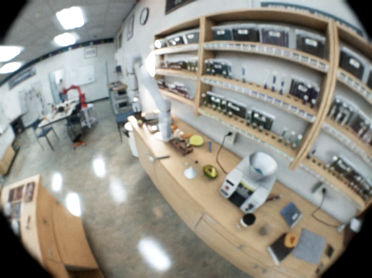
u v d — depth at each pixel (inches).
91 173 57.79
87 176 54.89
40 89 90.22
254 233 13.52
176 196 32.70
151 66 61.70
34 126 47.35
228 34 21.04
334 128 8.49
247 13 14.52
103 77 175.44
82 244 15.56
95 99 182.00
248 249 12.72
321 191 11.93
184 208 31.24
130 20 71.87
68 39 76.58
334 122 8.74
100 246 22.46
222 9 21.03
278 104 16.93
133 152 75.78
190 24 27.64
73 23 47.26
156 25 46.17
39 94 89.21
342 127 7.34
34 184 11.05
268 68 19.64
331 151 11.21
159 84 48.69
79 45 114.41
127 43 90.77
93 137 91.02
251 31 15.55
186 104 37.73
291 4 7.74
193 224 31.09
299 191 18.50
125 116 91.12
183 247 30.97
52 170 47.04
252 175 17.83
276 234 11.74
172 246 31.11
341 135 7.31
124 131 64.61
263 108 23.69
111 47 157.80
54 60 92.15
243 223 13.66
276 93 17.30
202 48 25.52
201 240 34.00
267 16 12.69
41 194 12.33
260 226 14.54
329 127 9.41
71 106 83.66
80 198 40.40
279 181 23.75
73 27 54.50
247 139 30.08
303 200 16.35
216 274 18.17
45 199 13.12
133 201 48.69
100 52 149.11
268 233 12.60
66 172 51.36
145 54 64.10
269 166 17.99
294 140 18.98
